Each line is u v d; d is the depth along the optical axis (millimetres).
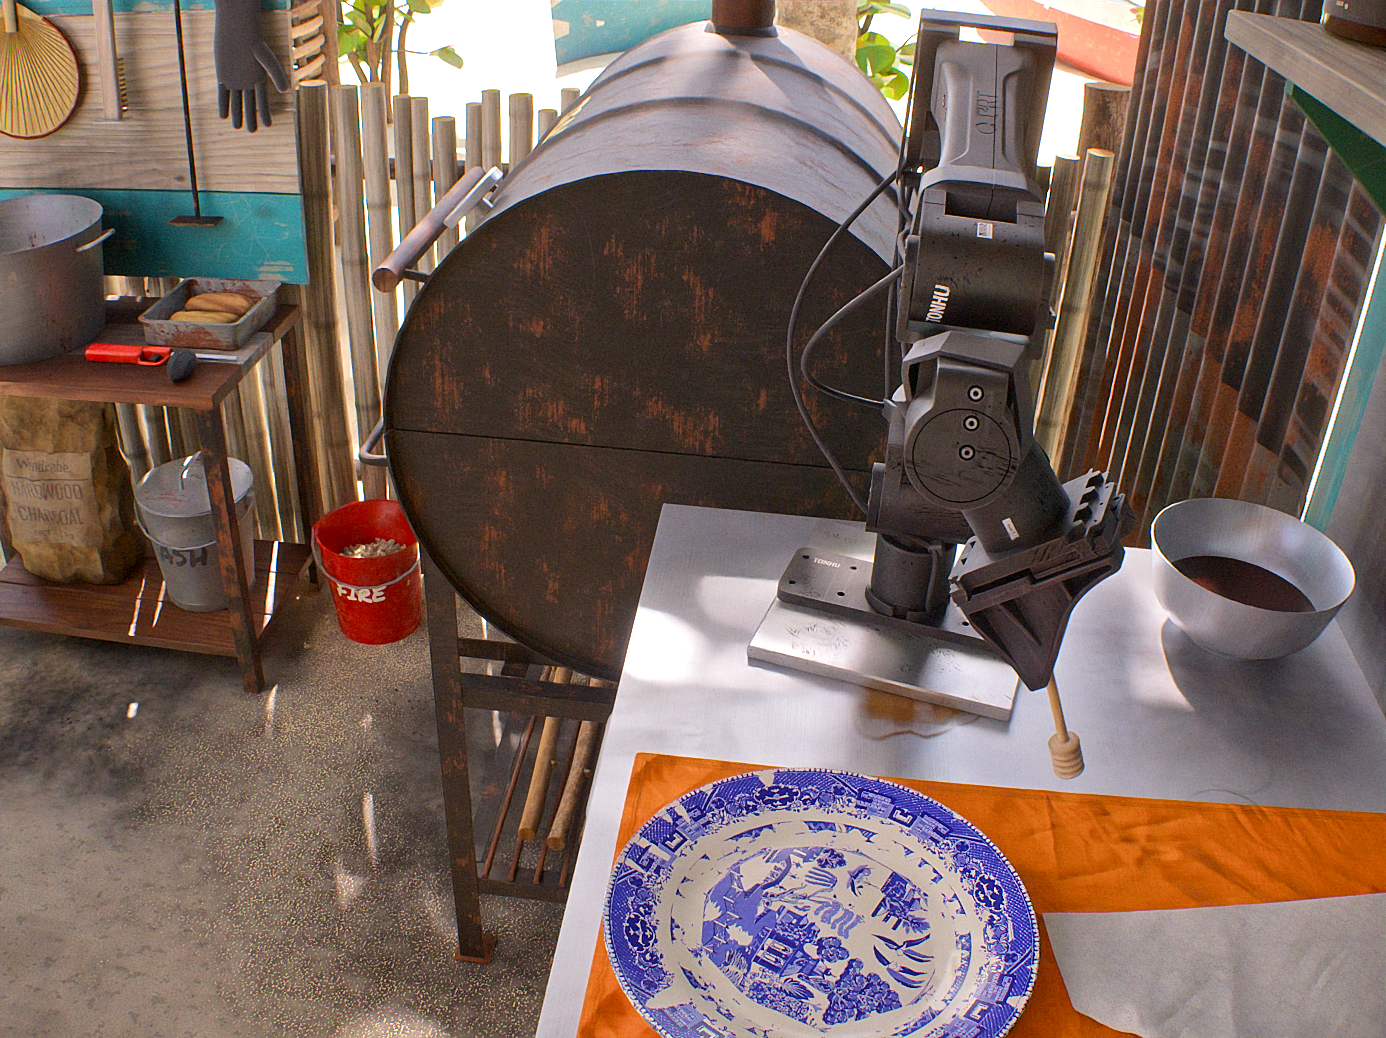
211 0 1948
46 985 1658
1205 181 1508
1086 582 699
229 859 1901
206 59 2003
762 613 1016
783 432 1249
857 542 1090
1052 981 712
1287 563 1036
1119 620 1030
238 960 1736
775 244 1149
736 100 1344
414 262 1411
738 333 1199
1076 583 715
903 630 984
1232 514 1051
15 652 2292
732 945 720
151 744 2108
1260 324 1293
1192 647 1002
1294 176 1209
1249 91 1366
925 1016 678
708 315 1192
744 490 1287
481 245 1177
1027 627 741
